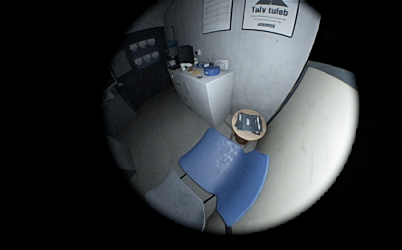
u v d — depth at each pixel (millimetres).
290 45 320
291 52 348
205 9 358
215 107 798
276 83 582
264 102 789
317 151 98
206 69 574
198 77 582
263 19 283
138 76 931
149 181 312
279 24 254
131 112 852
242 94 914
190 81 641
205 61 907
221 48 660
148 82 1272
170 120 1132
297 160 156
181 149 816
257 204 129
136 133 720
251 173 261
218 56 750
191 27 602
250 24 358
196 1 285
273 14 218
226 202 166
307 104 248
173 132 978
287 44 329
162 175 466
